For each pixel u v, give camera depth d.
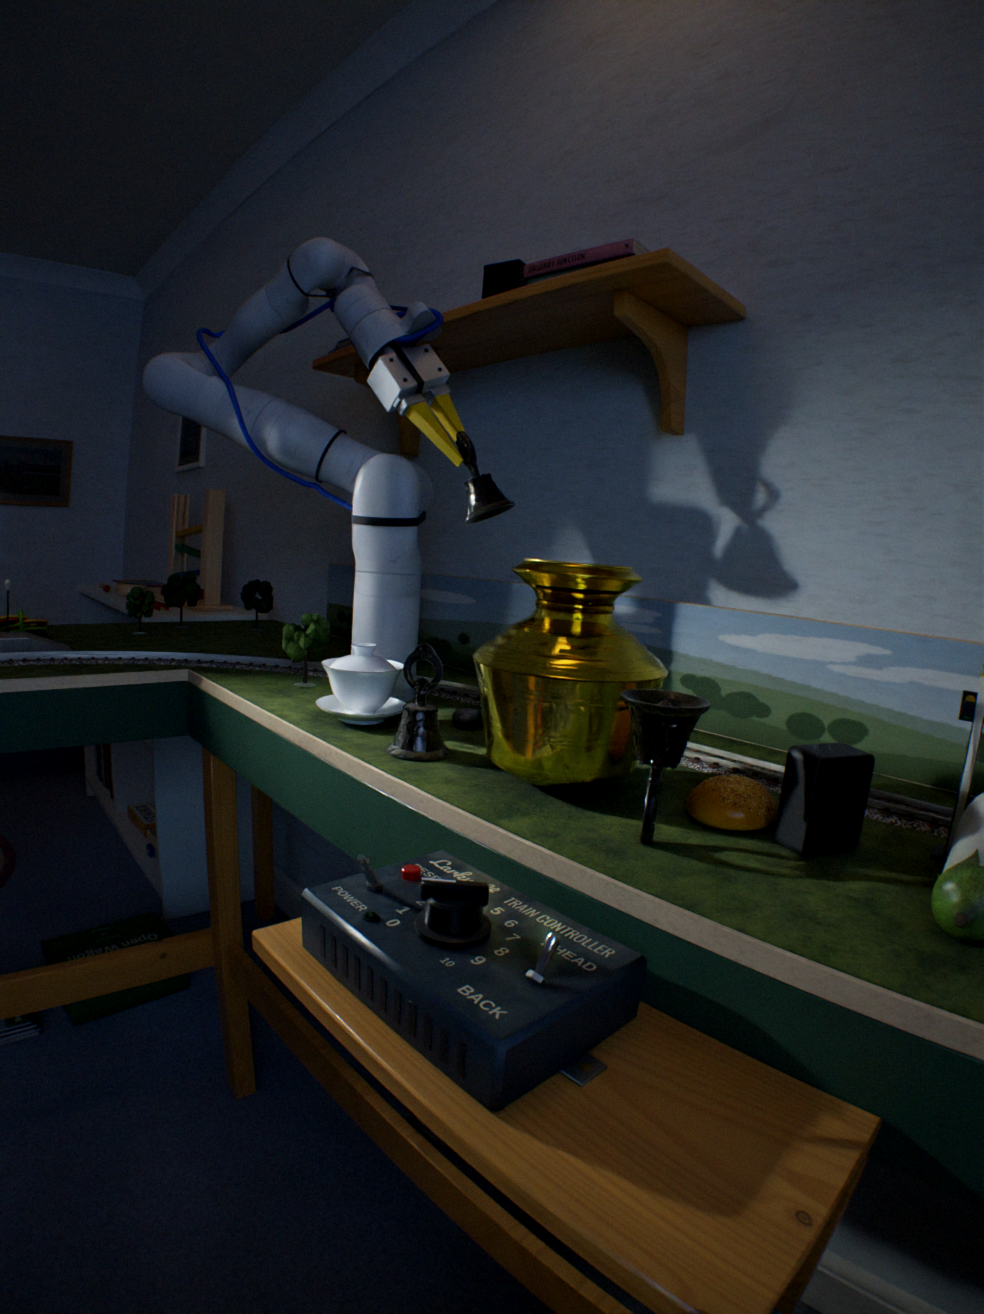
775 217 0.759
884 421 0.690
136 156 1.782
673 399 0.863
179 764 1.690
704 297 0.756
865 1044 0.301
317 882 1.704
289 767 0.761
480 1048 0.305
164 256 2.562
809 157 0.712
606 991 0.354
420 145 1.298
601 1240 0.227
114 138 1.661
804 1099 0.309
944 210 0.603
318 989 0.399
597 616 0.583
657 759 0.467
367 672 0.751
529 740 0.561
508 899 0.447
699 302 0.774
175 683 1.006
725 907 0.393
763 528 0.815
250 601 1.524
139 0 1.098
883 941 0.345
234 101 1.543
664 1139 0.287
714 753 0.734
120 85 1.405
